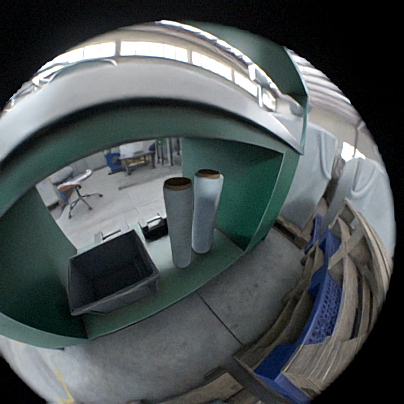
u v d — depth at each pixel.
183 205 0.353
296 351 0.109
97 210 1.490
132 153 2.305
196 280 0.574
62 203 1.821
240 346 0.419
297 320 0.266
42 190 1.390
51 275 0.341
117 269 0.622
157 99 0.059
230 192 0.593
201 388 0.207
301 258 0.764
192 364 0.379
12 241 0.151
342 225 0.268
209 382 0.232
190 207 0.376
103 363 0.330
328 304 0.163
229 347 0.429
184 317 0.591
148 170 2.710
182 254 0.528
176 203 0.346
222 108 0.083
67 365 0.214
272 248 0.892
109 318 0.424
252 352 0.295
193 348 0.451
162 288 0.550
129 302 0.466
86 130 0.057
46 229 0.413
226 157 0.501
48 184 1.446
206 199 0.434
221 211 0.720
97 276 0.578
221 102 0.076
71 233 1.166
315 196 0.596
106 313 0.428
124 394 0.187
